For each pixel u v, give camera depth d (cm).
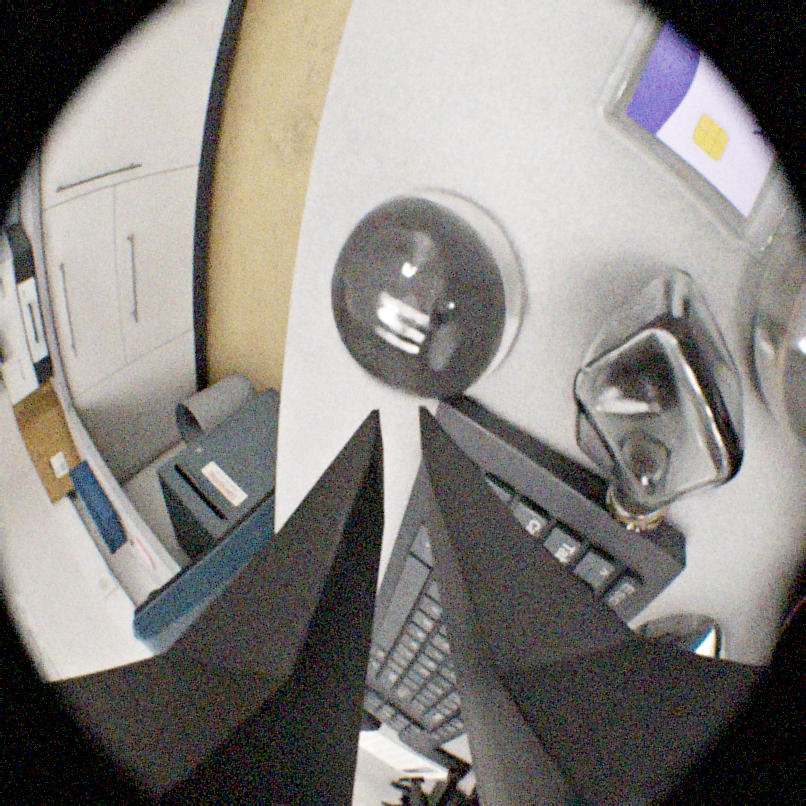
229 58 92.5
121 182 83.7
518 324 15.4
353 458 6.8
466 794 52.2
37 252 65.5
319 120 91.2
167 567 80.7
